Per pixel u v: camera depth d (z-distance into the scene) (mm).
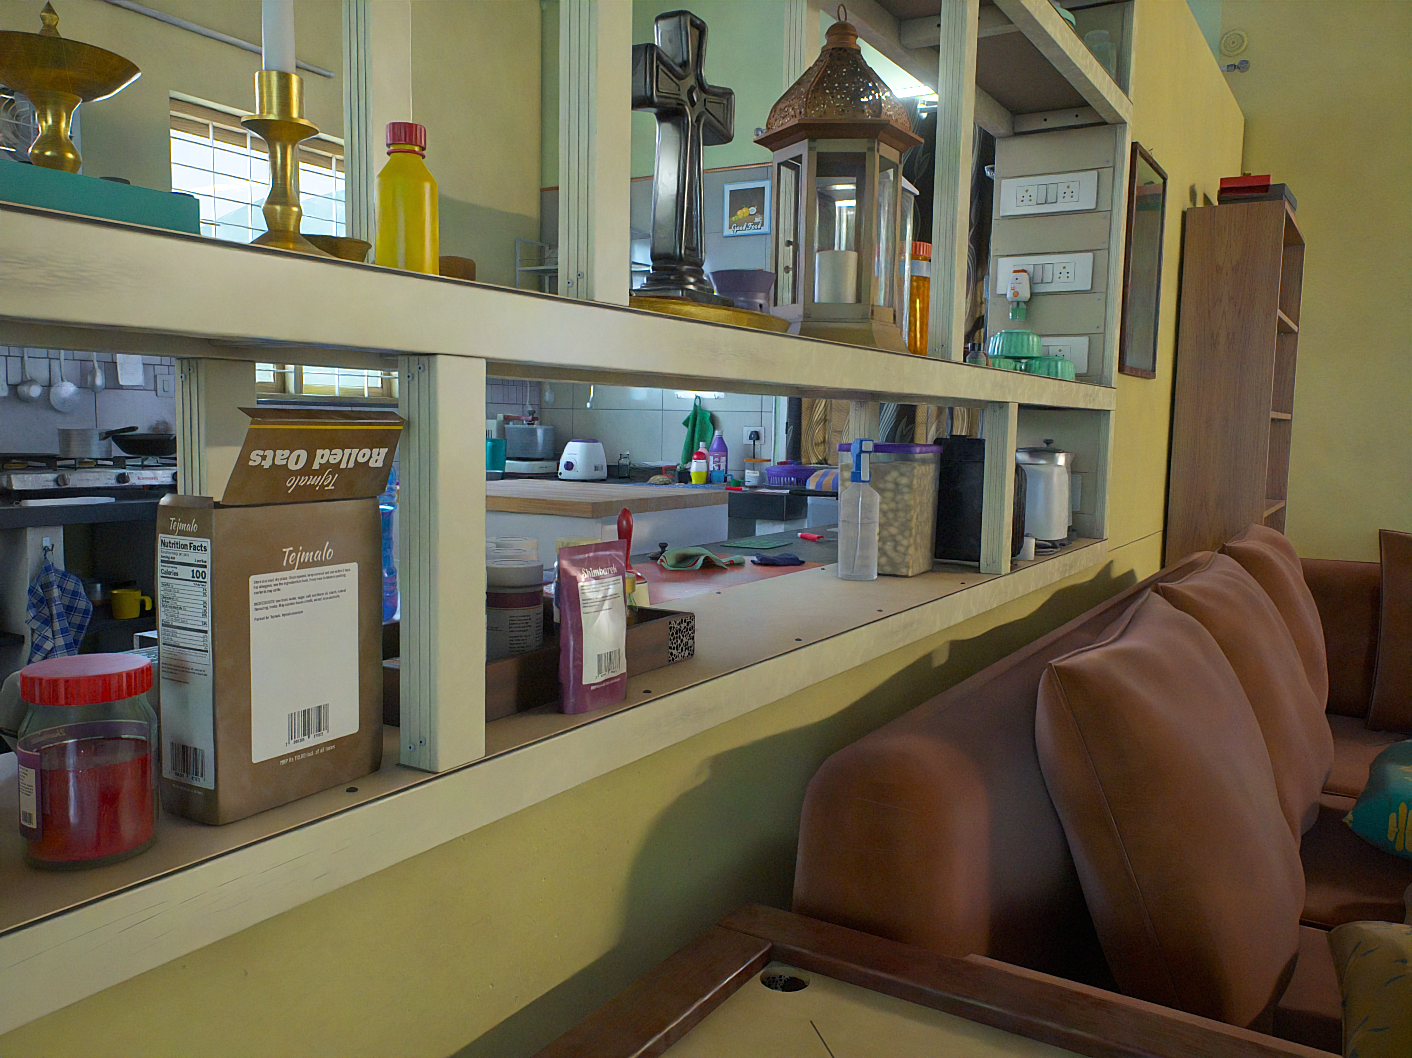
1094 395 2474
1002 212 2707
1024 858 1312
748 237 5635
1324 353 4378
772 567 2391
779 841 1386
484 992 936
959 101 1654
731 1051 881
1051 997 940
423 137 820
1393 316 4255
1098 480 2646
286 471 715
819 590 1747
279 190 741
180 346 905
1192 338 3463
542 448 5731
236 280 651
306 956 776
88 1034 649
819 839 1126
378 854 772
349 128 1070
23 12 3953
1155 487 3388
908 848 1089
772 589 1747
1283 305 4024
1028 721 1384
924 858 1093
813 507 4748
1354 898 1730
